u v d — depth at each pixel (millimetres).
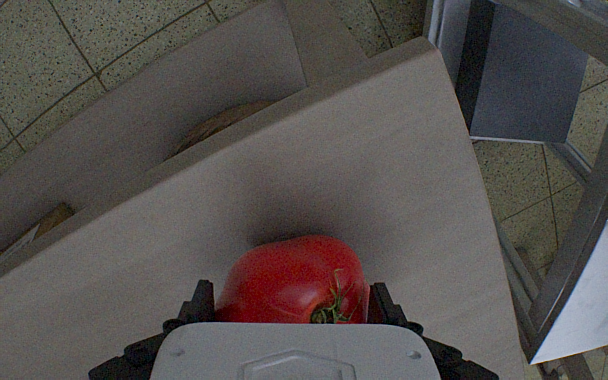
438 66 236
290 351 160
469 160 272
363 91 241
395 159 266
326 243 257
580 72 797
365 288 258
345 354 158
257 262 242
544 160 1220
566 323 465
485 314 358
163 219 272
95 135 785
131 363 179
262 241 289
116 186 849
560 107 840
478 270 326
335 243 260
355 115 248
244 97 783
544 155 1210
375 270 313
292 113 246
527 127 860
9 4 809
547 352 495
